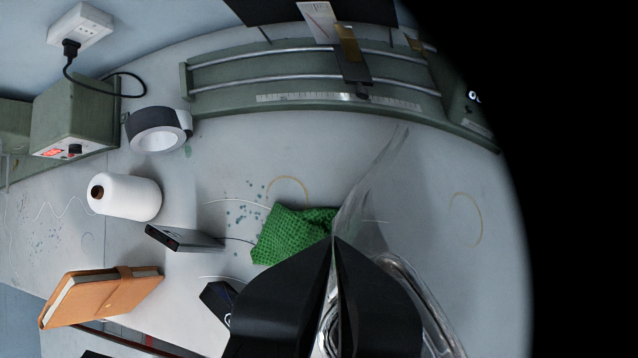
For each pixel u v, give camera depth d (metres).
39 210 0.960
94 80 0.520
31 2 0.282
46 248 0.954
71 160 0.753
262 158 0.375
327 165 0.291
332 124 0.258
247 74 0.316
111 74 0.574
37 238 0.995
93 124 0.556
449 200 0.128
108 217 0.695
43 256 0.977
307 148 0.308
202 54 0.362
